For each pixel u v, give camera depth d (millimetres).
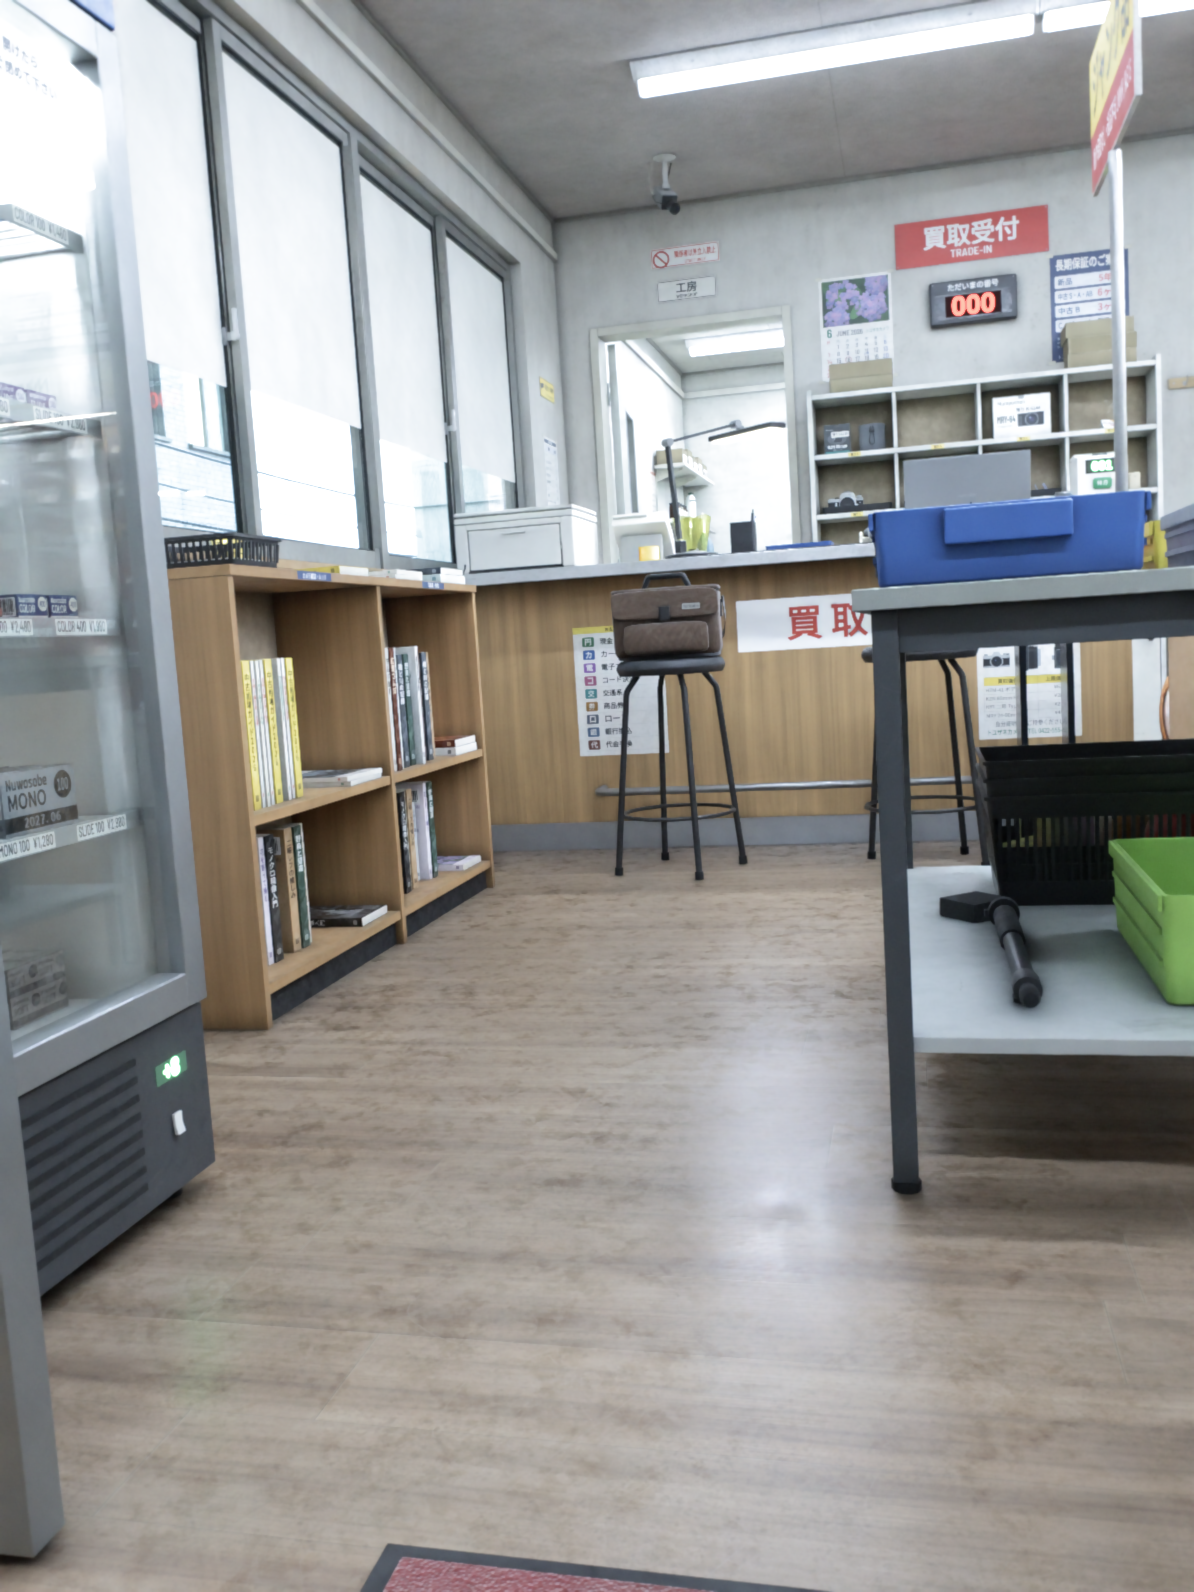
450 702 3782
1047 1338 1258
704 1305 1361
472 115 4622
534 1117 1935
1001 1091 1921
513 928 3247
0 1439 1014
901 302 5521
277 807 2582
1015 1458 1082
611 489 5981
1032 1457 1082
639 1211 1594
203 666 2429
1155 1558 958
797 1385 1206
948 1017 1653
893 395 5341
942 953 1973
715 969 2726
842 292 5570
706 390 8985
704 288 5698
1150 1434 1102
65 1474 1141
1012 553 1525
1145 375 5323
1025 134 5138
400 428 4227
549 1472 1102
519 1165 1759
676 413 8801
